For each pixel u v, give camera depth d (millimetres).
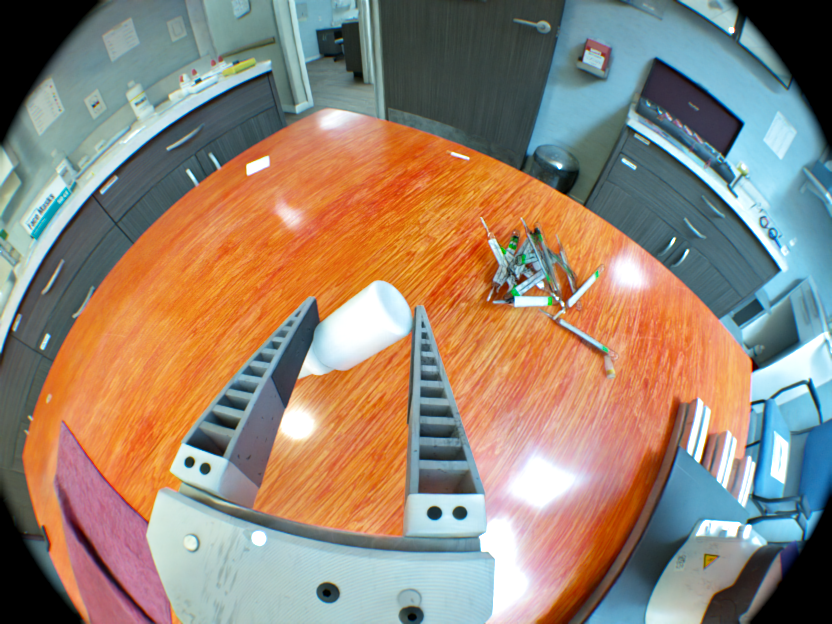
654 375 287
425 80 1257
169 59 427
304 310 141
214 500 64
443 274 354
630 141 640
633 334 316
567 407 275
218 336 311
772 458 322
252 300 336
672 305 340
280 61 1653
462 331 318
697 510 157
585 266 367
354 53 2413
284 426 265
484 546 211
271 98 593
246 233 395
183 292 344
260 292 342
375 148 503
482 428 268
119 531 156
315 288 344
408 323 143
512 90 1020
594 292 346
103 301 340
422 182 444
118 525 160
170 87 521
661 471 223
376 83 1505
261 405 94
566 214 419
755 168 420
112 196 362
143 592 114
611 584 142
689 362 293
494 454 256
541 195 440
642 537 160
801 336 350
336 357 144
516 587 185
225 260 370
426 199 422
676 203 657
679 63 408
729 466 176
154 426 248
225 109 503
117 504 177
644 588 126
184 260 375
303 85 1991
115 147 355
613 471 237
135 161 372
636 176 719
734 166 521
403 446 261
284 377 114
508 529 218
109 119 376
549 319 326
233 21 1290
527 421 270
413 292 341
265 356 113
